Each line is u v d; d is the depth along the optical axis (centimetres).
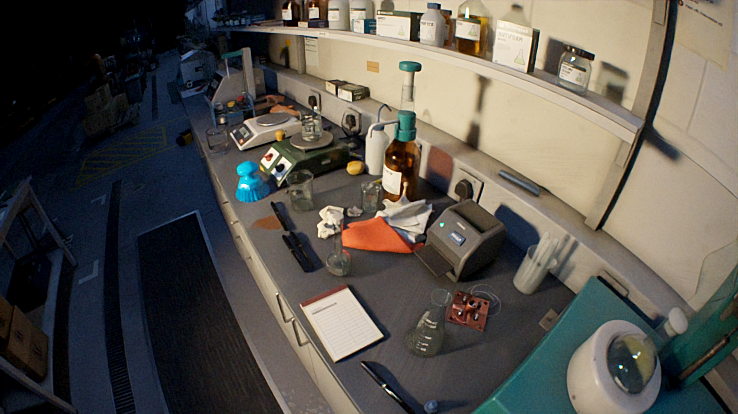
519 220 68.5
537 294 59.8
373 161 105.1
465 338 53.7
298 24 112.2
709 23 14.4
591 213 56.1
